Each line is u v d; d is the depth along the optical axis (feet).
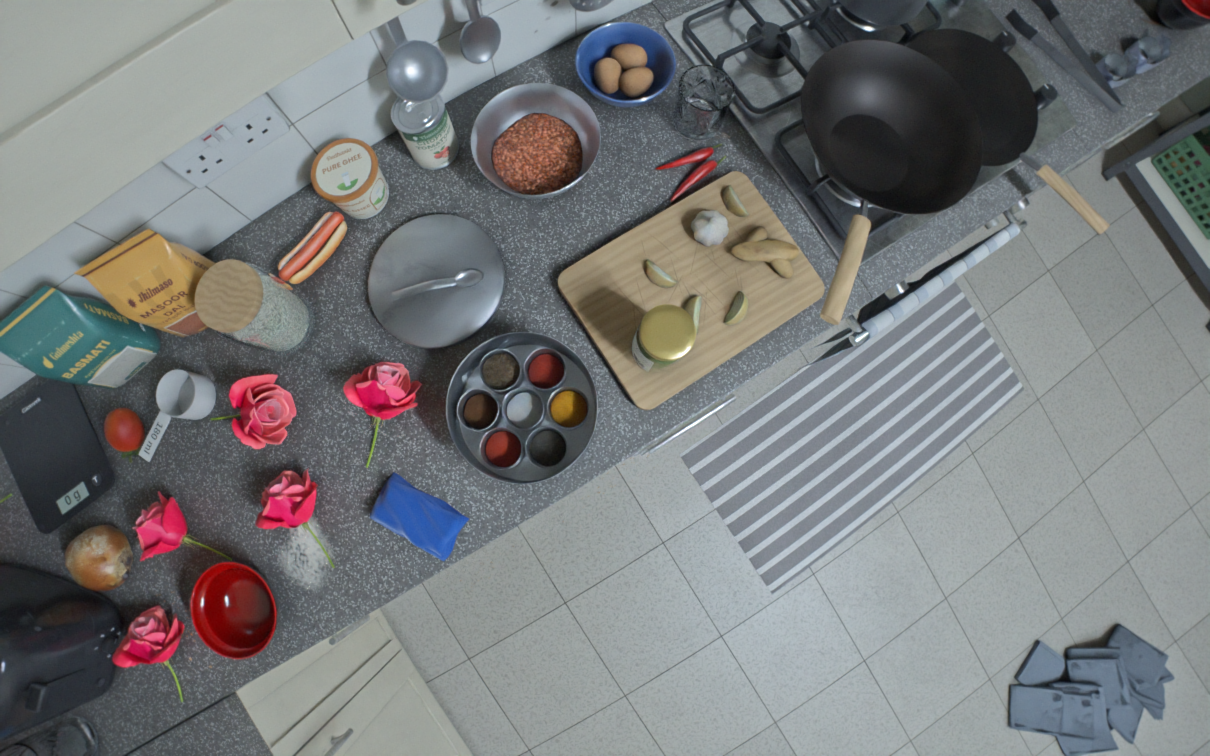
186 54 0.834
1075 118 2.923
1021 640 5.440
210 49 0.854
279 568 2.624
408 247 2.746
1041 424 5.720
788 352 2.760
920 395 5.734
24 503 2.646
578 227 2.828
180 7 0.777
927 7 2.962
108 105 0.825
